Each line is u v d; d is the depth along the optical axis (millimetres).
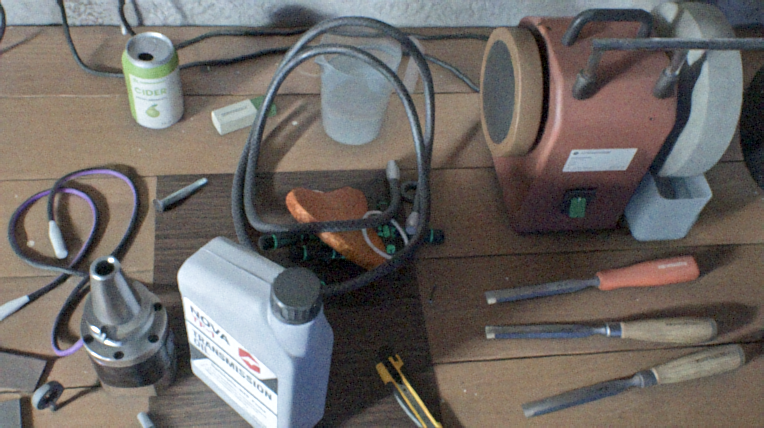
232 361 740
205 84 1100
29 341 855
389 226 954
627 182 944
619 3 1243
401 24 1222
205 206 981
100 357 751
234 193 982
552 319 945
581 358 918
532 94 849
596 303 964
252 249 938
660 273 970
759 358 945
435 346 906
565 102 844
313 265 949
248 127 1064
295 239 925
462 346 910
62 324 871
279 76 983
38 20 1133
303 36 1000
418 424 841
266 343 656
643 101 858
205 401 837
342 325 907
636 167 922
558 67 849
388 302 931
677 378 899
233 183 993
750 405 908
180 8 1147
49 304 883
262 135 1014
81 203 964
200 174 1008
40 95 1055
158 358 784
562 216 984
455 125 1109
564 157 890
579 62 856
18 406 807
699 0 1259
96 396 828
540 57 883
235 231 964
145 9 1140
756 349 952
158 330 772
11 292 886
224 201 988
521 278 973
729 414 898
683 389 910
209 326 724
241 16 1172
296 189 929
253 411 790
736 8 1282
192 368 844
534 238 1010
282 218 983
